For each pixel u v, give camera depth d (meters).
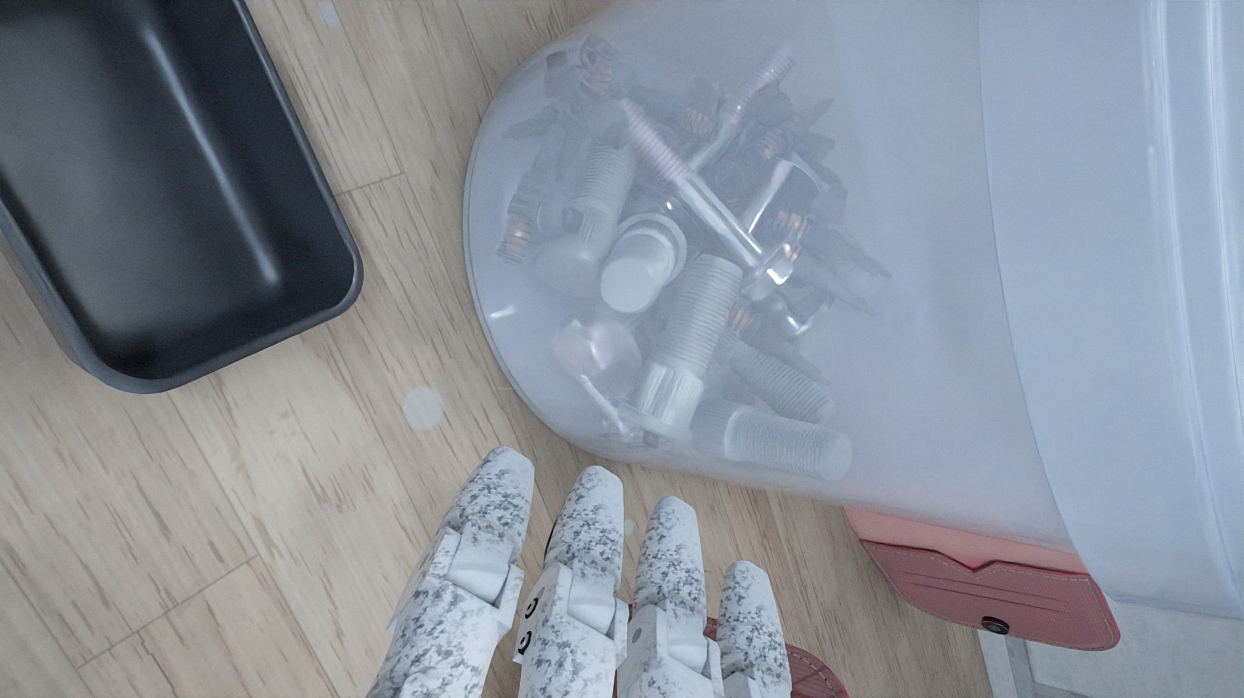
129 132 0.174
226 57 0.170
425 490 0.227
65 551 0.166
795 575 0.368
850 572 0.406
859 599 0.412
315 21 0.208
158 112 0.178
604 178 0.250
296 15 0.204
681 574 0.144
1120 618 0.460
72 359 0.155
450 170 0.237
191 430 0.183
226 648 0.188
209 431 0.186
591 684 0.106
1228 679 0.434
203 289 0.183
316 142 0.207
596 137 0.230
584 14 0.279
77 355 0.140
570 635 0.112
